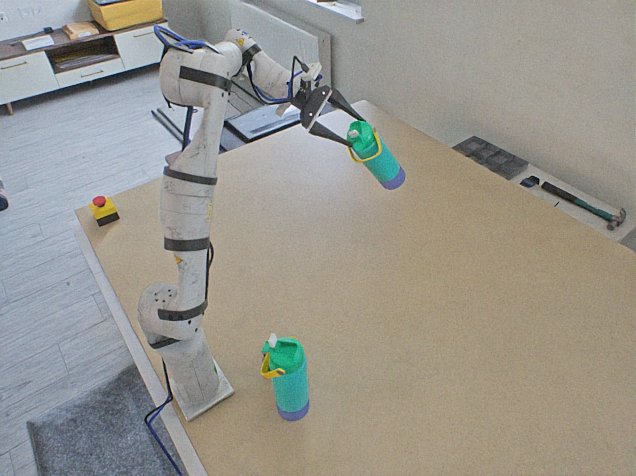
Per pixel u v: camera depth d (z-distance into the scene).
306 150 1.767
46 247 2.493
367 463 0.913
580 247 1.349
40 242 2.523
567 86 1.788
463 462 0.910
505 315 1.173
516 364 1.069
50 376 1.913
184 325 0.793
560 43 1.740
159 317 0.789
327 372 1.063
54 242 2.521
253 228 1.439
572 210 1.790
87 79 3.762
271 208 1.510
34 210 2.732
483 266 1.301
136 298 1.238
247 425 0.974
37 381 1.897
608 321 1.153
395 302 1.211
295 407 0.935
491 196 1.535
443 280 1.265
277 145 1.797
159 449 1.679
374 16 2.490
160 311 0.787
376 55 2.608
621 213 1.757
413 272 1.289
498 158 2.061
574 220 1.438
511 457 0.916
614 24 1.565
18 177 2.989
